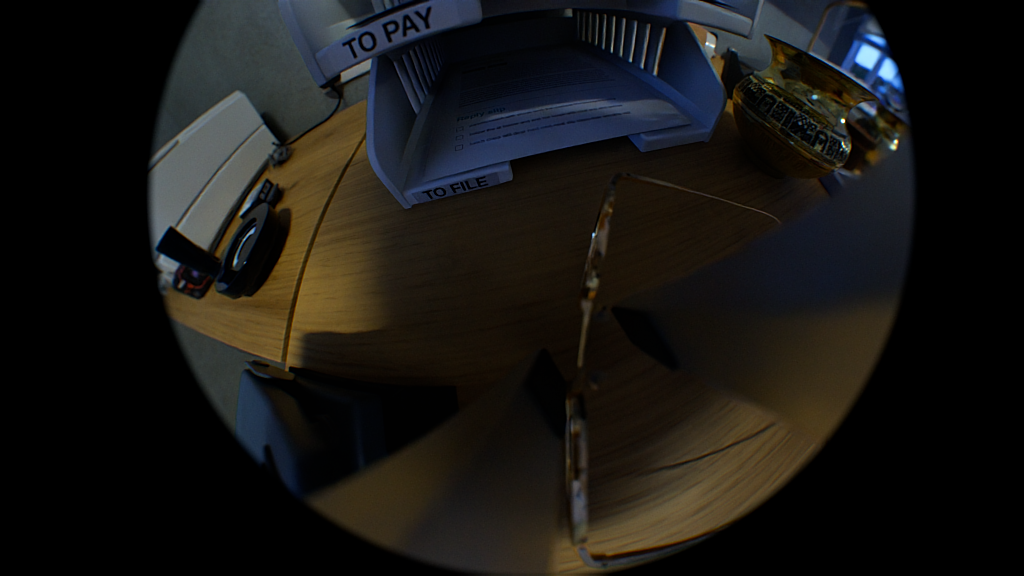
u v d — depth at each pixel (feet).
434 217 0.402
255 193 0.430
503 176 0.423
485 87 0.690
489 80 0.737
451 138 0.486
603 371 0.212
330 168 0.596
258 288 0.283
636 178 0.281
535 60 0.868
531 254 0.335
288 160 0.767
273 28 0.518
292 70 0.769
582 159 0.469
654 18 0.483
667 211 0.357
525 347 0.244
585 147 0.497
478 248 0.350
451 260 0.338
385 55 0.367
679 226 0.334
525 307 0.281
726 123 0.542
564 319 0.264
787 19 0.947
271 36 0.541
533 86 0.650
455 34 0.959
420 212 0.414
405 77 0.476
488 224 0.380
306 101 0.963
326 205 0.476
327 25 0.174
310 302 0.279
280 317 0.245
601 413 0.176
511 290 0.299
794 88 0.222
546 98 0.579
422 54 0.626
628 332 0.183
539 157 0.487
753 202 0.338
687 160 0.440
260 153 0.729
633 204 0.377
